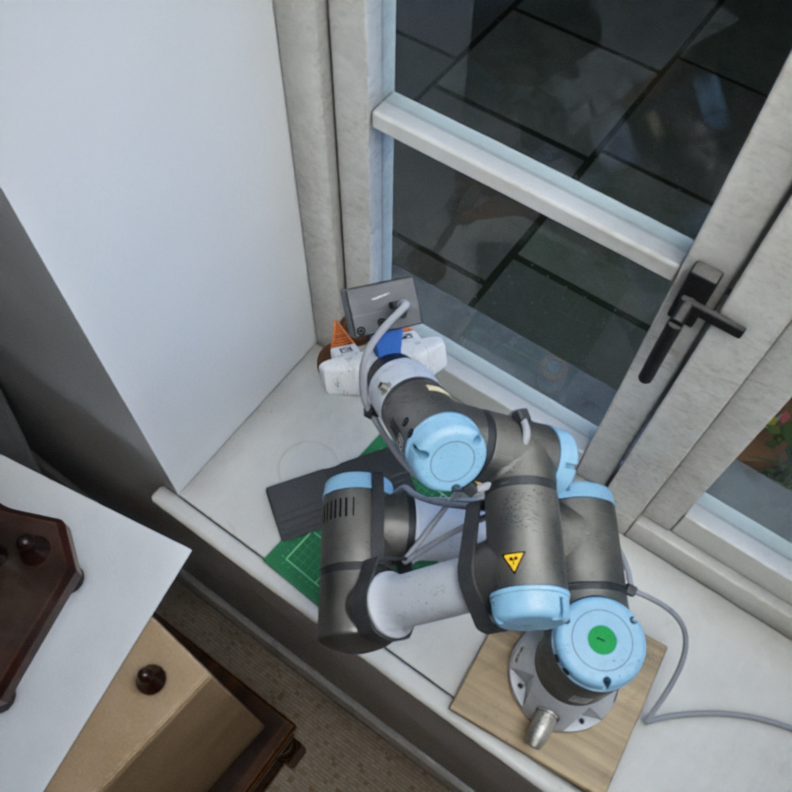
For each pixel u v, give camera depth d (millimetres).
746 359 688
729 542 952
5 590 866
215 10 665
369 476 839
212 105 728
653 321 749
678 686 974
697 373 740
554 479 688
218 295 912
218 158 777
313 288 1087
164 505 1089
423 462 637
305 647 1519
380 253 986
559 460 698
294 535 1063
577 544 843
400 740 1651
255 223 896
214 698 1017
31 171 596
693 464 876
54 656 940
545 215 736
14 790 870
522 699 931
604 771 913
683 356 757
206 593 1802
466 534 694
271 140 835
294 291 1065
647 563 1049
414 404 674
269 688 1812
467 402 1094
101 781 877
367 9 678
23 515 909
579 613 797
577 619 794
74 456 1514
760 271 609
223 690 1027
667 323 666
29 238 632
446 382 1088
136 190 704
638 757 935
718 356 706
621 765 931
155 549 1005
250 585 1341
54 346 879
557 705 882
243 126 783
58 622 960
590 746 926
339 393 795
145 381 881
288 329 1112
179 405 971
